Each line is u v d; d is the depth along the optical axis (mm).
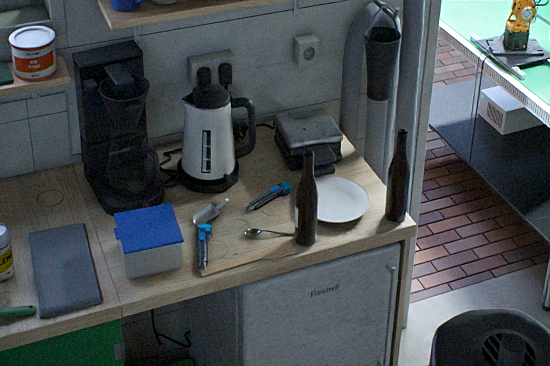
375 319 2497
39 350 2080
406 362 3296
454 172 4302
